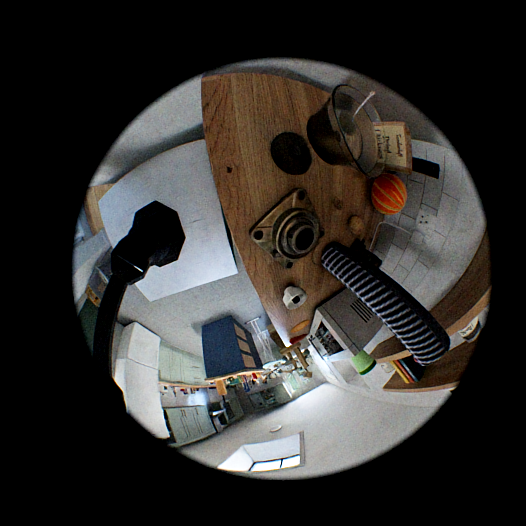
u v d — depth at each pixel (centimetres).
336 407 86.7
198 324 138.5
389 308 13.2
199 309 124.7
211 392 165.0
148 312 80.5
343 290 48.6
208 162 17.2
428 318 7.0
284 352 189.1
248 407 207.3
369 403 50.4
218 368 95.7
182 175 15.6
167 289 29.5
